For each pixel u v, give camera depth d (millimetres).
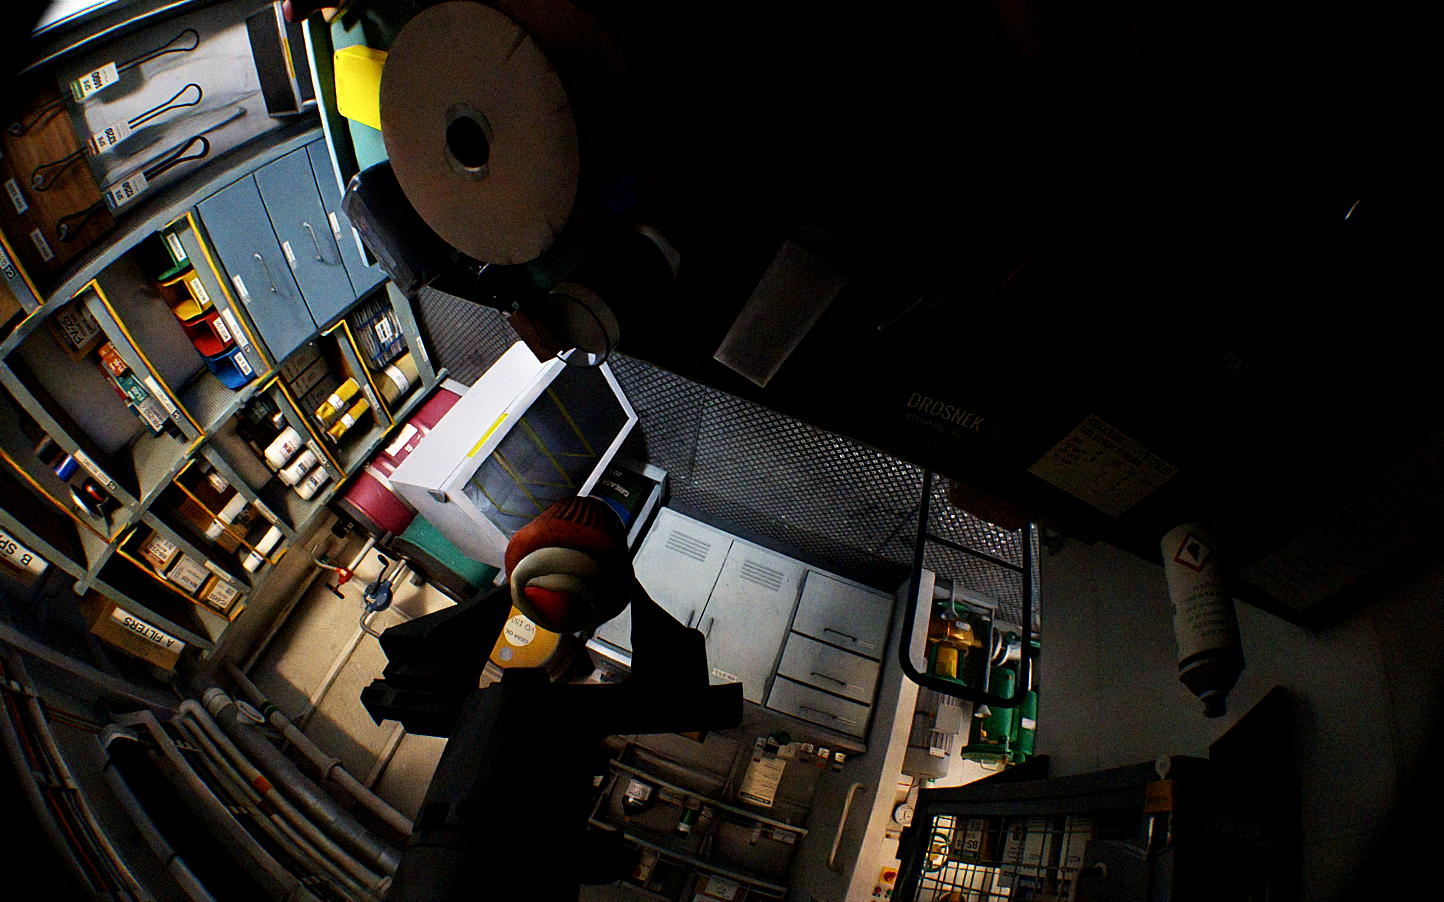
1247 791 276
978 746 1732
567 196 285
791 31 122
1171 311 224
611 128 316
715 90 277
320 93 333
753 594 2165
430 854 87
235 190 959
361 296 1698
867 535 2134
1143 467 345
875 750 1693
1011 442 392
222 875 436
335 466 1964
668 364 483
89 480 752
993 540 1845
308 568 2200
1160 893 220
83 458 680
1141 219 224
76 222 574
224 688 1616
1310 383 160
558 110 241
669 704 174
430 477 1370
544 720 142
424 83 248
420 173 308
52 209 478
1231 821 281
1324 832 177
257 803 861
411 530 1983
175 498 1232
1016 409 351
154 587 1175
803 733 1766
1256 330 165
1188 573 317
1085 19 162
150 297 993
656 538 2281
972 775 2155
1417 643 169
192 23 674
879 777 1536
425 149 291
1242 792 276
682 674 165
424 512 1569
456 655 189
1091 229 245
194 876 391
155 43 594
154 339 1058
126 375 825
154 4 392
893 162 273
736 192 328
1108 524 408
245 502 1412
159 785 500
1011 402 358
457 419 1625
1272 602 368
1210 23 124
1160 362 279
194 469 1334
